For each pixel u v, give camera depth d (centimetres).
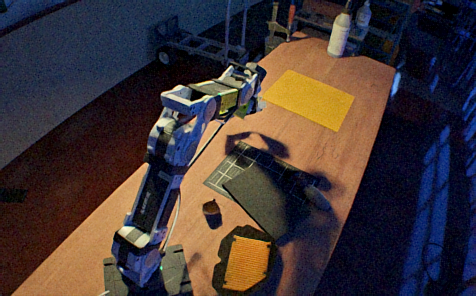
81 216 191.2
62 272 64.4
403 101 309.9
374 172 233.7
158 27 301.3
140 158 230.7
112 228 74.2
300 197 84.3
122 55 287.2
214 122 104.5
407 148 256.4
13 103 201.2
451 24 558.6
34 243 173.0
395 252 184.2
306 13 279.7
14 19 170.2
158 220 53.9
